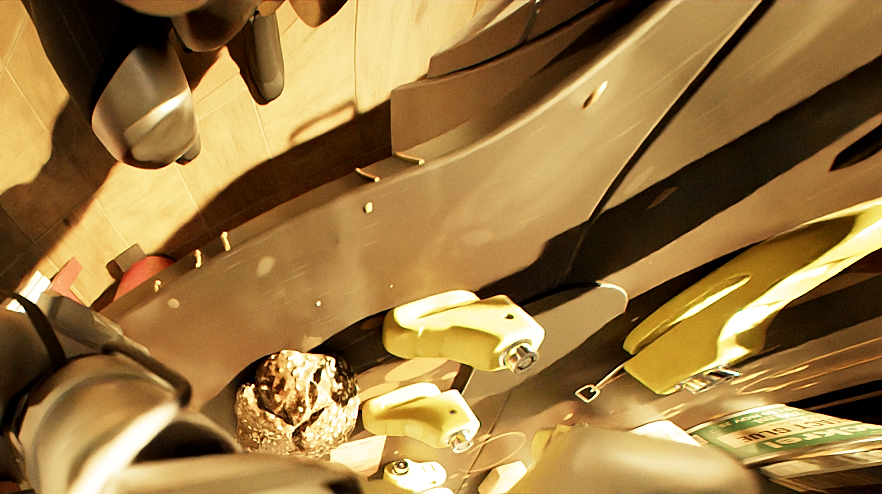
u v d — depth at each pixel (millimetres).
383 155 607
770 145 114
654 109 98
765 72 99
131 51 150
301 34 440
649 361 179
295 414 206
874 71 107
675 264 147
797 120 111
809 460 291
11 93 459
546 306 165
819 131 115
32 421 83
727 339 152
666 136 104
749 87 101
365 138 576
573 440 60
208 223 740
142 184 634
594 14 210
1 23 413
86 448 59
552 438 121
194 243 783
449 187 113
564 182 110
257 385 208
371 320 181
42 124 497
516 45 250
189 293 156
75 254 757
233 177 645
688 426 337
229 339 185
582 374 231
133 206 676
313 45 450
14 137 506
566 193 114
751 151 114
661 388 176
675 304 164
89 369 85
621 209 121
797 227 139
